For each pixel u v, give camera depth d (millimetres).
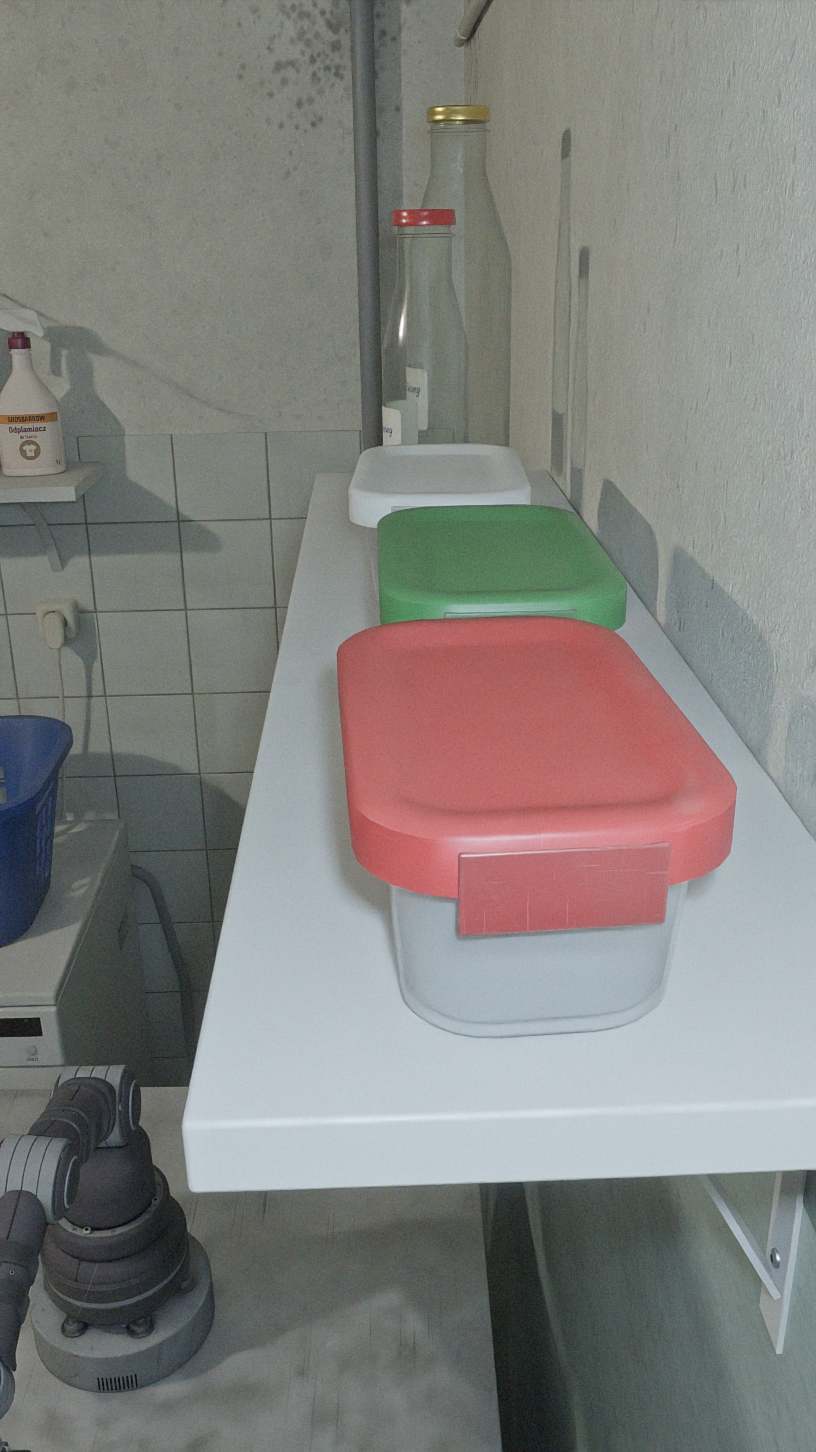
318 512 927
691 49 562
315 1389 1111
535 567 520
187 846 2290
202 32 1807
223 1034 328
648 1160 304
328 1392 1108
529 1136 300
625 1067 313
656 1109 299
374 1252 1262
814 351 418
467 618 441
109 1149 1087
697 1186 607
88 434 2016
